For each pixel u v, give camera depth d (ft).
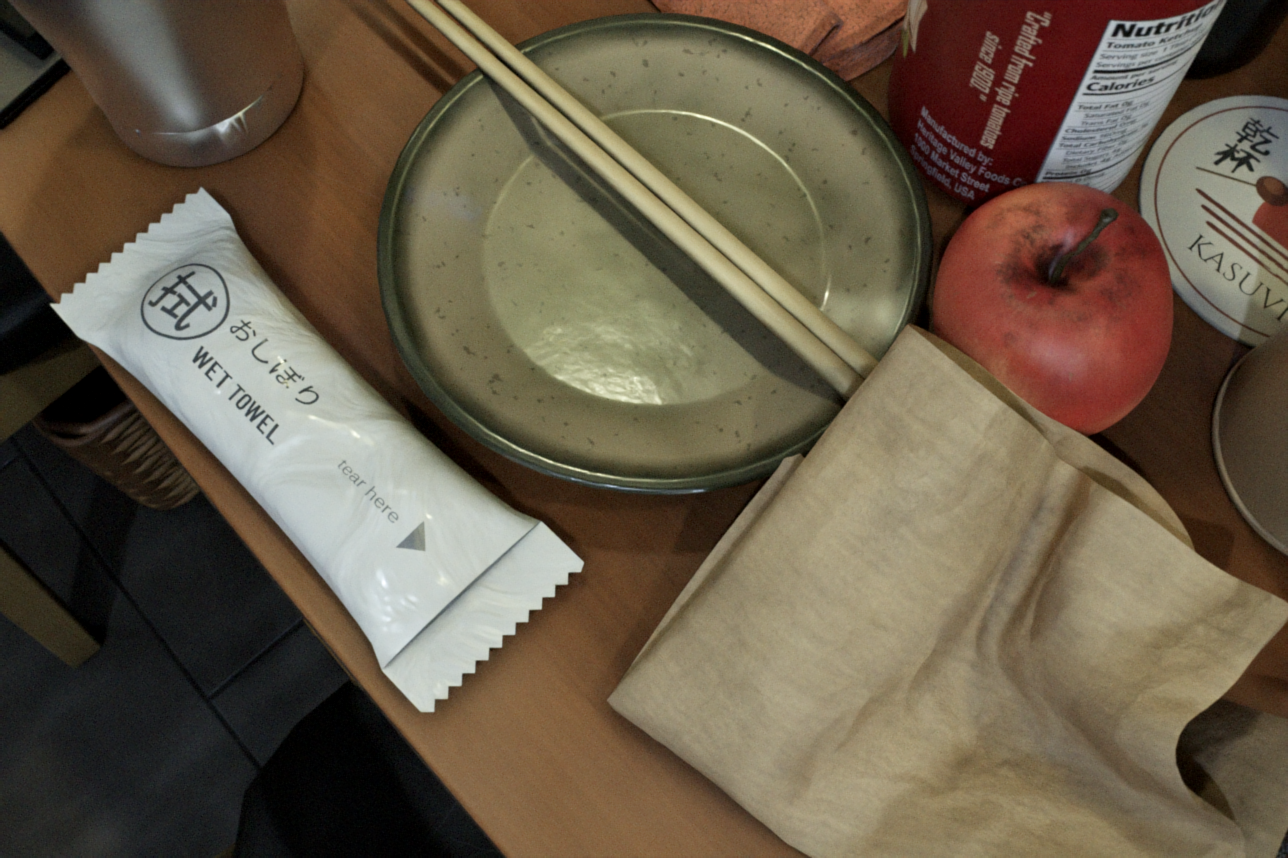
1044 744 1.040
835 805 1.035
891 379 0.959
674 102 1.274
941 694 1.066
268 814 1.973
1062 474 1.071
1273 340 1.093
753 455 1.101
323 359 1.141
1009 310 1.034
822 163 1.237
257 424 1.103
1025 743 1.045
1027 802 0.998
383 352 1.207
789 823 1.020
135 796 3.399
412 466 1.095
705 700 1.005
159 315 1.151
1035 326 1.024
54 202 1.270
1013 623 1.063
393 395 1.191
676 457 1.107
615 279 1.202
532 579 1.104
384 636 1.072
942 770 1.044
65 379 2.609
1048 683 0.989
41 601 3.146
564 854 1.038
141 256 1.222
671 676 1.022
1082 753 1.013
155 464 3.405
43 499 3.717
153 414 1.183
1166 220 1.259
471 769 1.064
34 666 3.530
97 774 3.419
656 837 1.044
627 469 1.095
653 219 1.170
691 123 1.268
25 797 3.392
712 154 1.254
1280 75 1.337
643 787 1.059
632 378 1.164
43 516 3.697
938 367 0.939
